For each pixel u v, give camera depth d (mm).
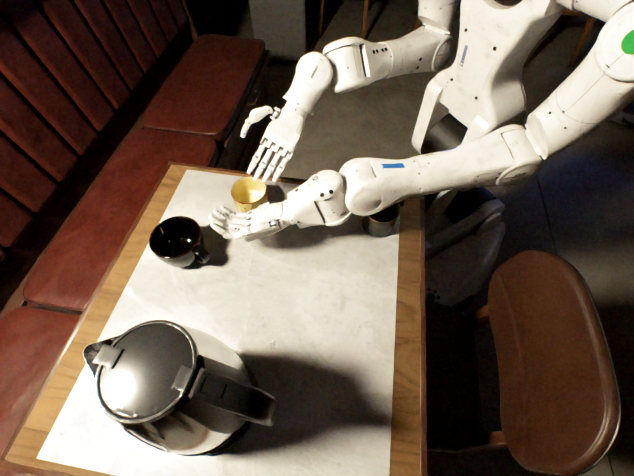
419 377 634
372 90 2363
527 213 1789
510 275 793
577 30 2875
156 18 1595
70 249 1100
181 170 913
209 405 382
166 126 1446
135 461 555
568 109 539
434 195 946
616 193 1876
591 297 624
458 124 848
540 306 707
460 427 841
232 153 1664
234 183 808
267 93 2083
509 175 648
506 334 788
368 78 723
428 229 1098
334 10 3004
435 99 797
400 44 781
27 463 552
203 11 2367
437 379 900
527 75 2494
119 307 698
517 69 678
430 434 828
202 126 1447
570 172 1959
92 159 1325
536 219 1768
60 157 1166
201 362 372
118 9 1367
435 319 989
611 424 517
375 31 2812
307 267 756
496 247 1254
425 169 642
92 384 617
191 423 381
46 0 1083
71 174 1237
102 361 360
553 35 2822
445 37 829
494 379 1333
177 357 365
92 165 1329
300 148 2033
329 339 669
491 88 676
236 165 1745
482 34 621
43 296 1017
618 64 446
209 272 745
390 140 2084
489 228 1268
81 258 1084
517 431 667
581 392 576
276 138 767
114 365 360
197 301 708
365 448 570
